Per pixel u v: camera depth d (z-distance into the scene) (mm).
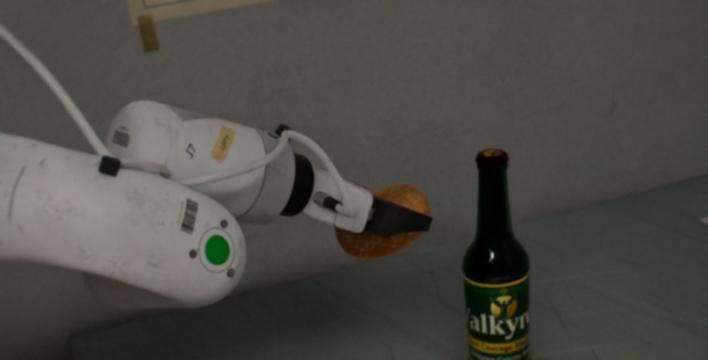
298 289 1183
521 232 1279
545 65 1275
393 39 1184
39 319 1126
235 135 744
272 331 1093
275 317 1123
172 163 700
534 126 1298
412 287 1162
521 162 1307
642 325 1035
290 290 1182
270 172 755
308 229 1220
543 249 1226
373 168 1227
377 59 1184
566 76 1293
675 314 1050
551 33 1264
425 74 1215
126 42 1068
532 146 1306
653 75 1345
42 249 605
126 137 706
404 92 1211
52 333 1137
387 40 1182
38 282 1112
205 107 1123
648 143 1377
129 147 701
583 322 1051
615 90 1329
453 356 1011
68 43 1045
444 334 1054
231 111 1136
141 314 1171
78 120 624
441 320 1082
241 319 1125
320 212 789
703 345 988
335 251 1243
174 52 1090
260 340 1076
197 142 714
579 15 1272
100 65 1065
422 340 1046
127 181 626
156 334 1110
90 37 1052
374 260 1239
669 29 1331
